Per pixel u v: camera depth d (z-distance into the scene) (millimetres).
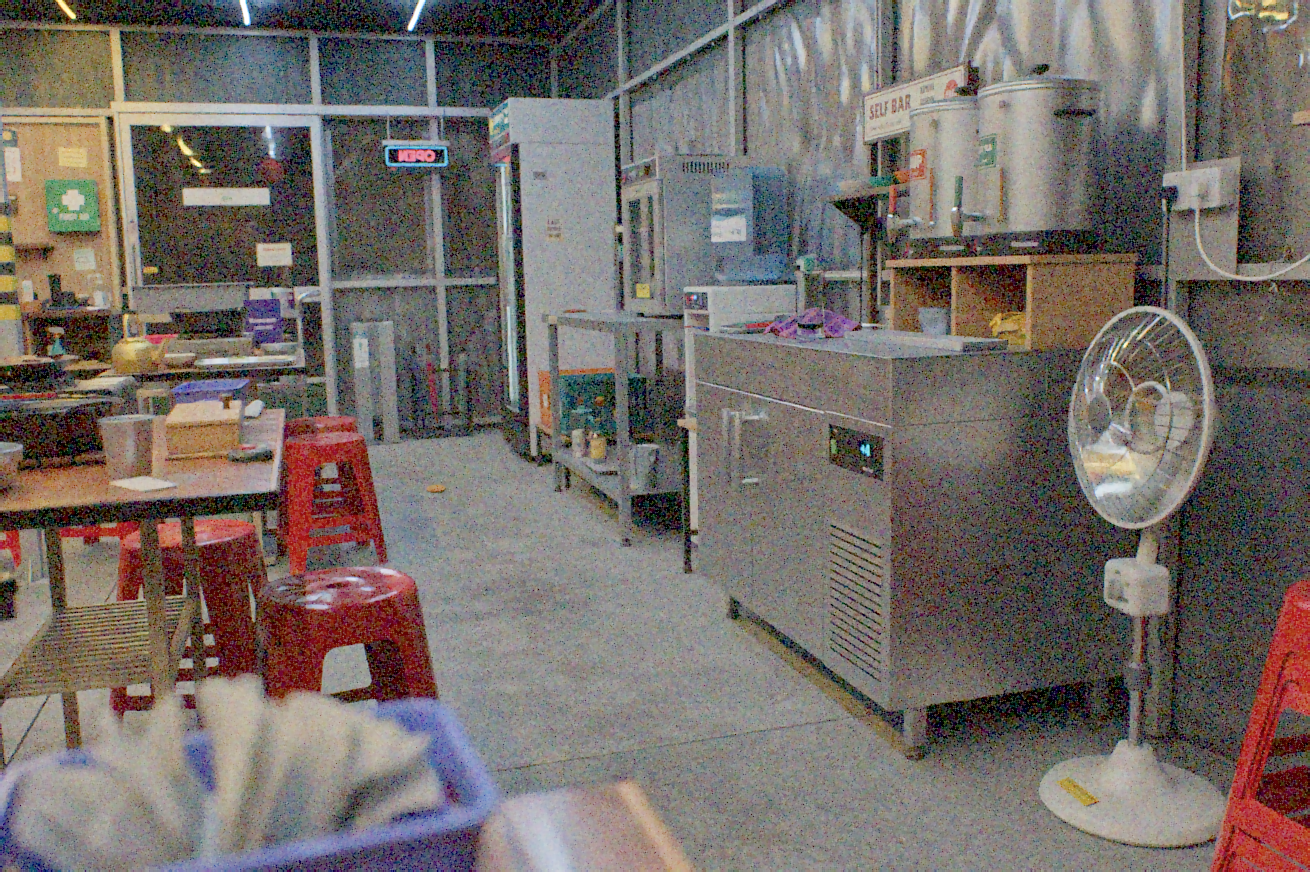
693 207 4189
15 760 2447
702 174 4184
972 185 2560
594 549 4235
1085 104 2281
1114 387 1969
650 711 2653
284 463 4137
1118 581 2045
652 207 4592
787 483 2695
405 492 5457
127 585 2458
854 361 2328
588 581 3794
